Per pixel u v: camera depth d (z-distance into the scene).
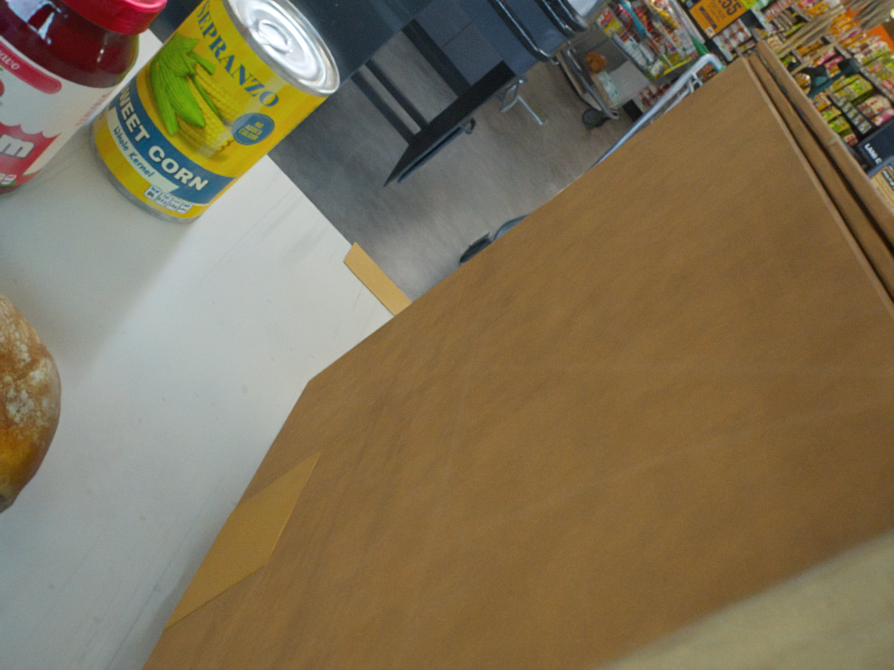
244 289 0.509
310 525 0.272
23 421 0.291
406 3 2.330
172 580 0.361
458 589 0.181
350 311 0.584
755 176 0.237
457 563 0.190
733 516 0.139
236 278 0.509
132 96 0.461
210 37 0.434
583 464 0.184
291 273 0.556
